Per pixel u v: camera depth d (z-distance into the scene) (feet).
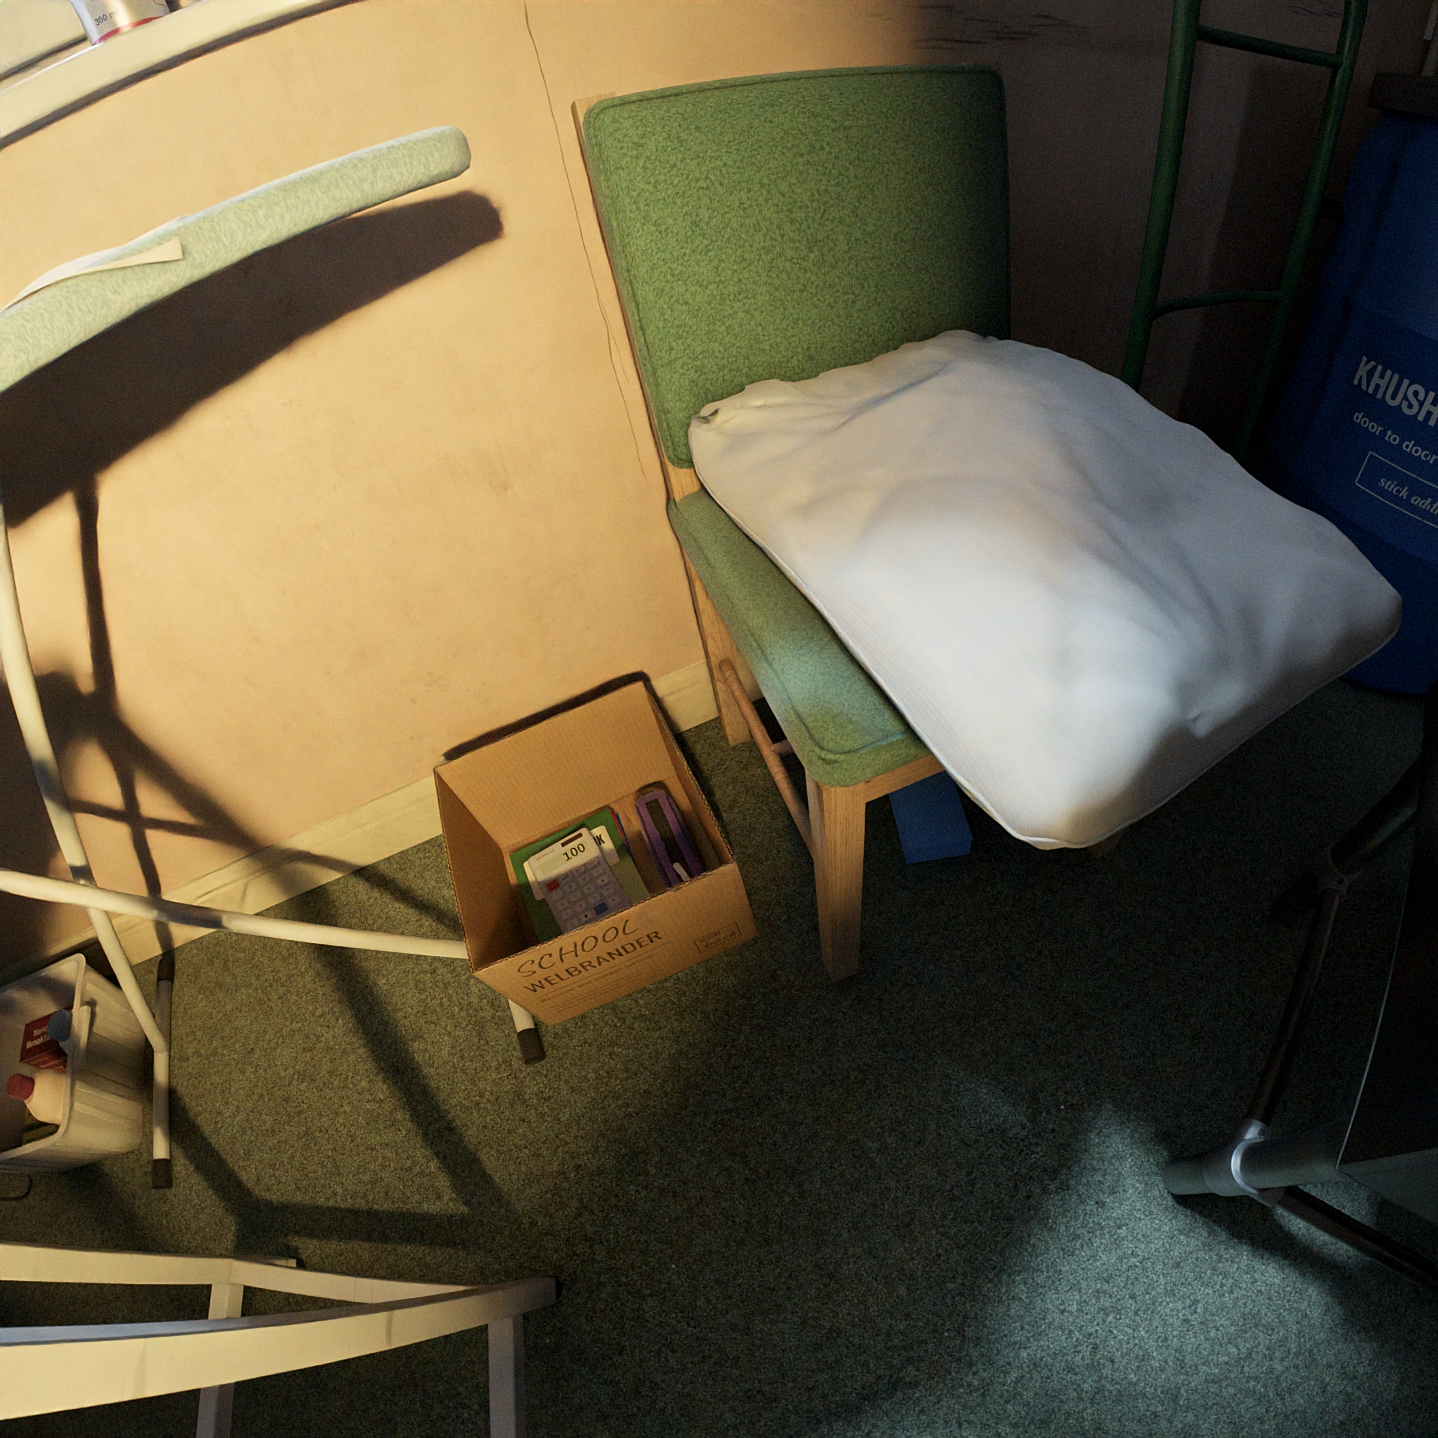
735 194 1.596
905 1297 1.823
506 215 1.681
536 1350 1.796
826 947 2.432
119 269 0.647
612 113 1.393
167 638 2.055
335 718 2.647
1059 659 1.014
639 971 2.571
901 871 2.911
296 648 2.351
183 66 1.029
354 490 2.066
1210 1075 2.114
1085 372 1.624
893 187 1.699
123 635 1.956
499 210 1.662
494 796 2.954
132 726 2.191
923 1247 1.927
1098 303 2.746
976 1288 1.805
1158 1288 1.676
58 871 2.408
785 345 1.947
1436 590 2.469
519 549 2.518
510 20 1.290
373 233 1.554
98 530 1.693
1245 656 1.025
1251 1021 2.206
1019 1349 1.644
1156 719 0.951
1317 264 3.067
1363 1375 1.293
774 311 1.864
